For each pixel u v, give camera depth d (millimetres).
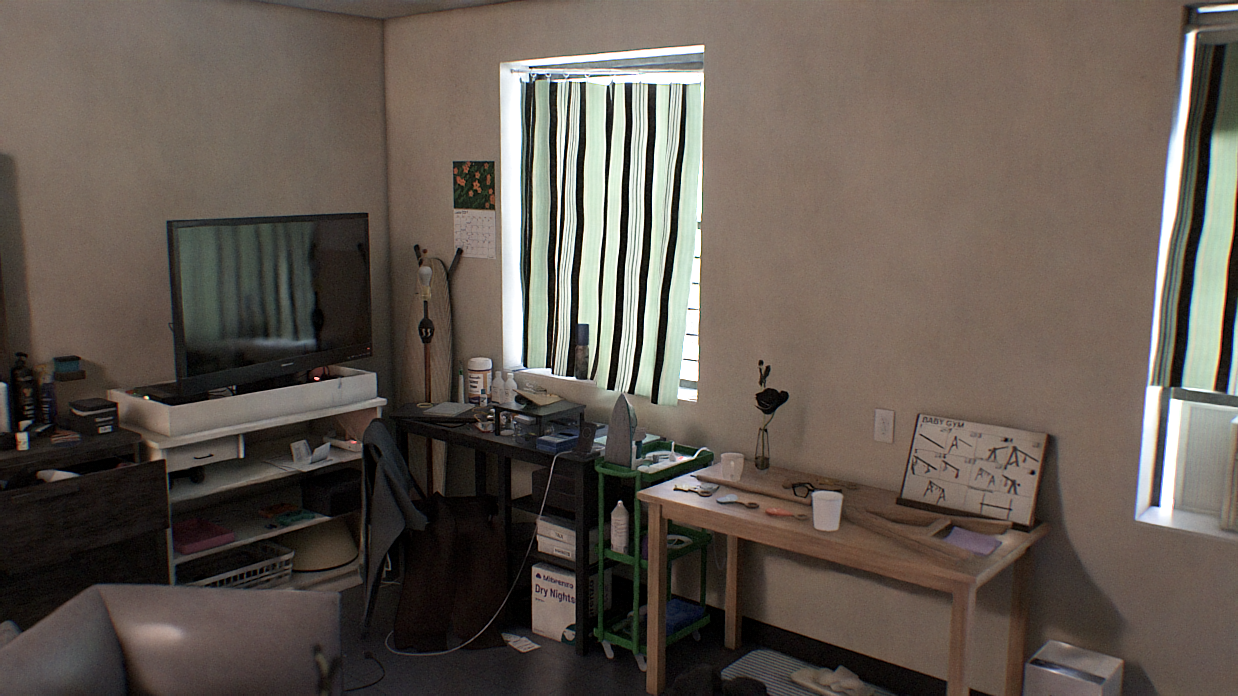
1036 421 3403
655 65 4458
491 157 4839
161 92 4403
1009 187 3368
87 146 4201
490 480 5111
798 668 3946
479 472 5043
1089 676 3141
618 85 4345
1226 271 3064
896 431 3720
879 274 3689
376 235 5312
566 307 4667
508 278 4921
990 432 3465
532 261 4767
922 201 3557
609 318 4478
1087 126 3198
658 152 4327
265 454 4686
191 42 4477
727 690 3637
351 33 5070
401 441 4652
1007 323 3424
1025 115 3309
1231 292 3056
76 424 3978
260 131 4765
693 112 4109
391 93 5230
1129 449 3233
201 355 4172
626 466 3907
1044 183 3298
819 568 3989
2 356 3975
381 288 5372
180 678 2734
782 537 3389
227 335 4274
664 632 3790
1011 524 3296
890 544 3193
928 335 3601
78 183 4191
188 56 4474
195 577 4549
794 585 4070
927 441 3584
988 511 3404
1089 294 3253
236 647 2748
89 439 3882
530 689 3836
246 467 4480
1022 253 3367
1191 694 3205
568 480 4097
